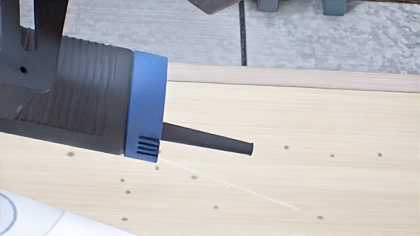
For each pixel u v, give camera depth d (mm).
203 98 931
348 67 2167
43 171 864
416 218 859
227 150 584
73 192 852
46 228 827
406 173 890
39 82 444
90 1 2245
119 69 546
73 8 2227
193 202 854
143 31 2196
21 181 856
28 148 879
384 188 877
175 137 577
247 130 910
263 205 857
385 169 891
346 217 855
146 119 543
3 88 438
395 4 2307
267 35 2214
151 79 548
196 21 2227
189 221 841
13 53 444
